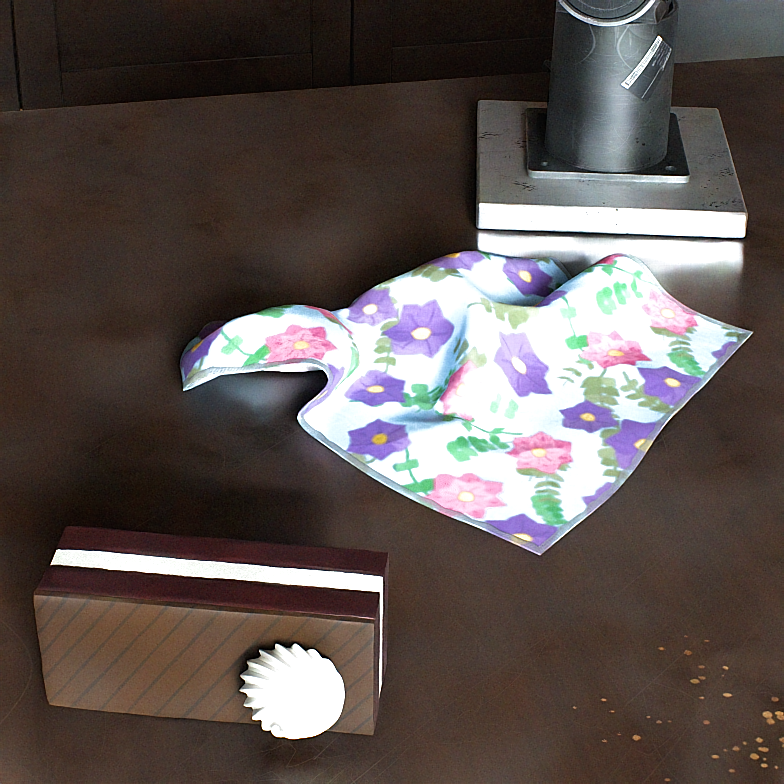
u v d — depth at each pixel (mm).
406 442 789
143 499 757
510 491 764
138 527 741
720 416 820
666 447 798
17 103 2636
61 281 919
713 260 951
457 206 1001
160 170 1035
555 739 637
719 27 3004
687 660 675
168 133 1079
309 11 2670
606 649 679
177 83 2676
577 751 632
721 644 683
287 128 1088
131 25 2620
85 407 818
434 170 1040
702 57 3028
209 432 802
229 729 639
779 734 641
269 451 790
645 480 775
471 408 810
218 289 915
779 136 1091
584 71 971
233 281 922
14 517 745
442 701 653
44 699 650
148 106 1114
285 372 847
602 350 863
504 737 637
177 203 998
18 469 775
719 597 707
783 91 1152
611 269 889
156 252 948
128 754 627
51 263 936
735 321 895
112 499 757
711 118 1072
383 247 957
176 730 638
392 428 801
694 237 973
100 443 793
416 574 717
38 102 2642
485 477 772
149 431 802
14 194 1005
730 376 850
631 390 833
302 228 975
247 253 949
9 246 951
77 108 1110
